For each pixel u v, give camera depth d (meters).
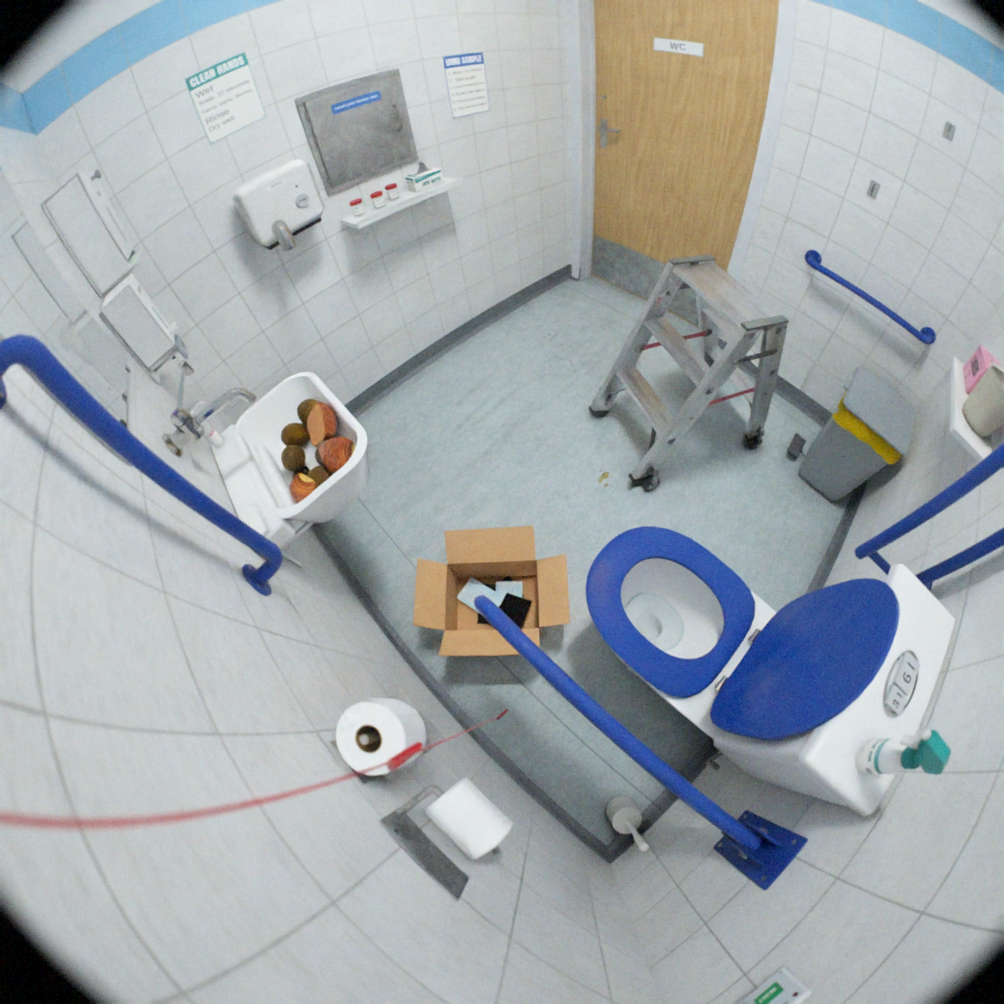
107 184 0.489
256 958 0.088
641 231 1.892
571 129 1.541
